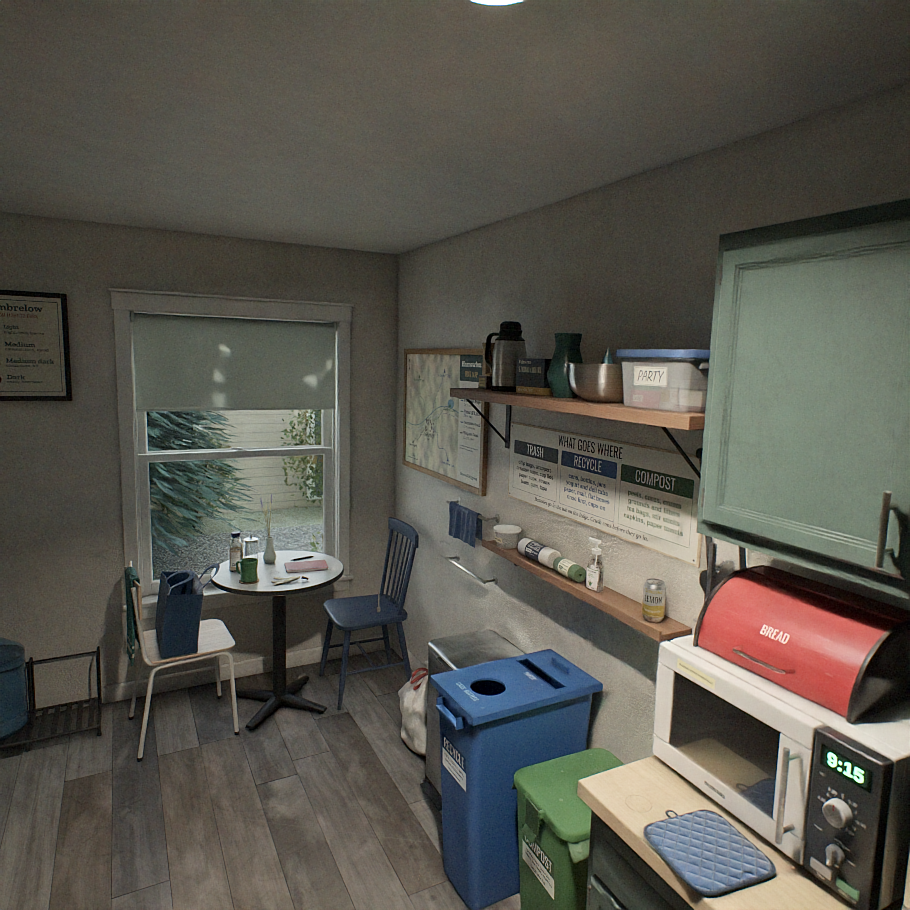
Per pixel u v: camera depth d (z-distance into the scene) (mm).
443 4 1135
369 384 3924
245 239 3505
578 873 1902
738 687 1343
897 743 1154
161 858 2436
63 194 2630
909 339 1112
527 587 2787
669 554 2045
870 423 1183
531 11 1150
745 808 1340
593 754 2224
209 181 2353
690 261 1939
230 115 1693
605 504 2305
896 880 1157
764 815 1301
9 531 3194
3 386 3091
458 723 2148
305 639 3950
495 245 2914
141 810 2684
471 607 3246
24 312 3091
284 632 3442
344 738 3211
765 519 1373
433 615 3651
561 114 1621
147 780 2870
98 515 3358
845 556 1223
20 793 2775
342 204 2647
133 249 3275
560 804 1970
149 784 2844
